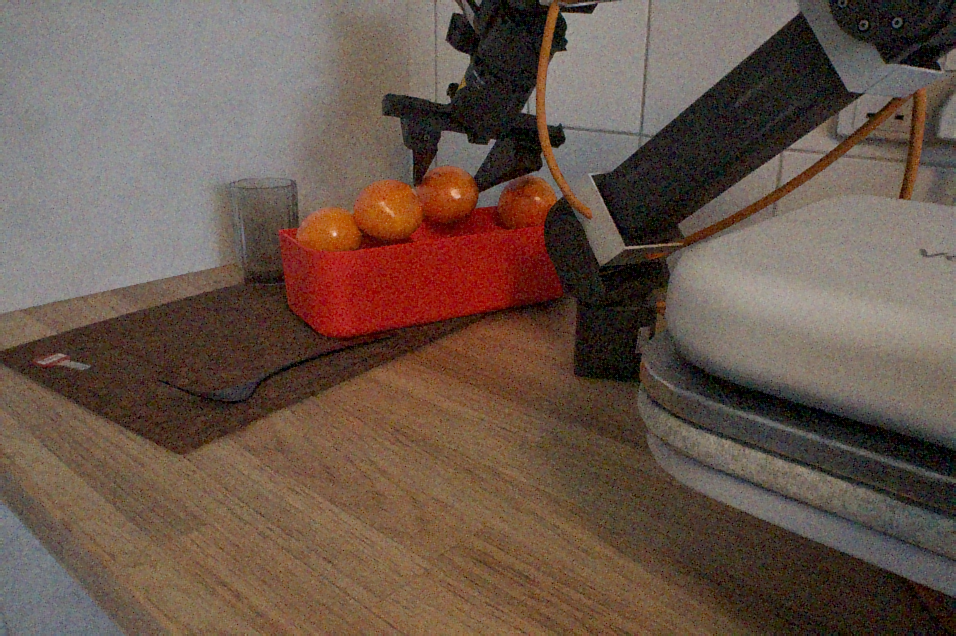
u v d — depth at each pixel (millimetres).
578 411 543
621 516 423
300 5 882
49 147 722
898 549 251
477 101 645
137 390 558
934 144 630
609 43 814
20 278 729
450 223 778
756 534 409
